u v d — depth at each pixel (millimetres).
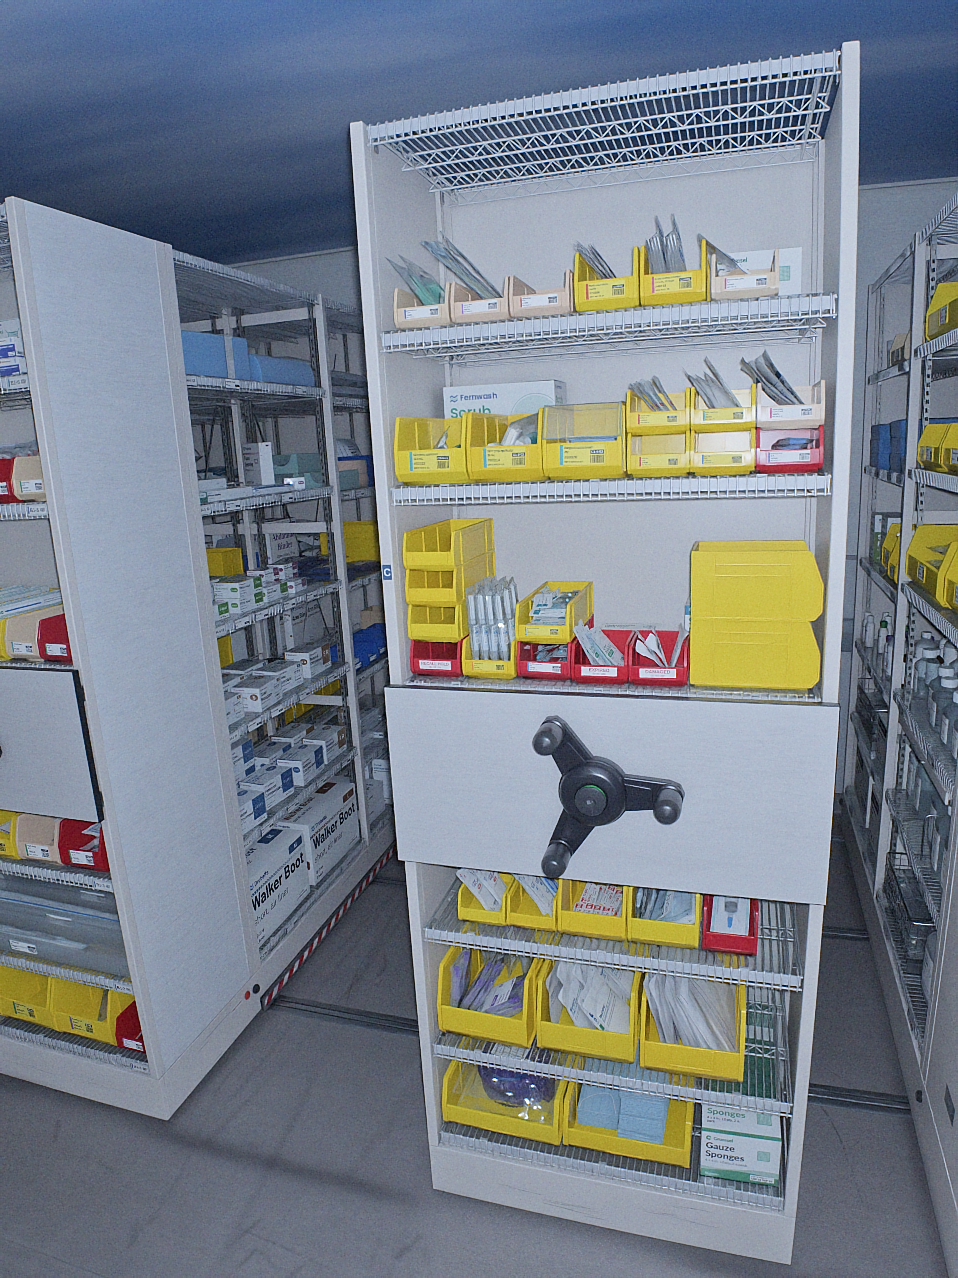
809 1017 1510
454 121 1328
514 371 1836
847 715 3670
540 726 1460
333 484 3025
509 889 1747
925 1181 1859
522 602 1566
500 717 1520
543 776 1522
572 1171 1783
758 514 1753
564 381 1809
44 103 2055
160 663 2103
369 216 1406
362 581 3273
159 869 2110
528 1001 1764
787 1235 1643
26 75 1891
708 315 1286
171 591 2139
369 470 3549
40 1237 1819
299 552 3981
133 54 1842
